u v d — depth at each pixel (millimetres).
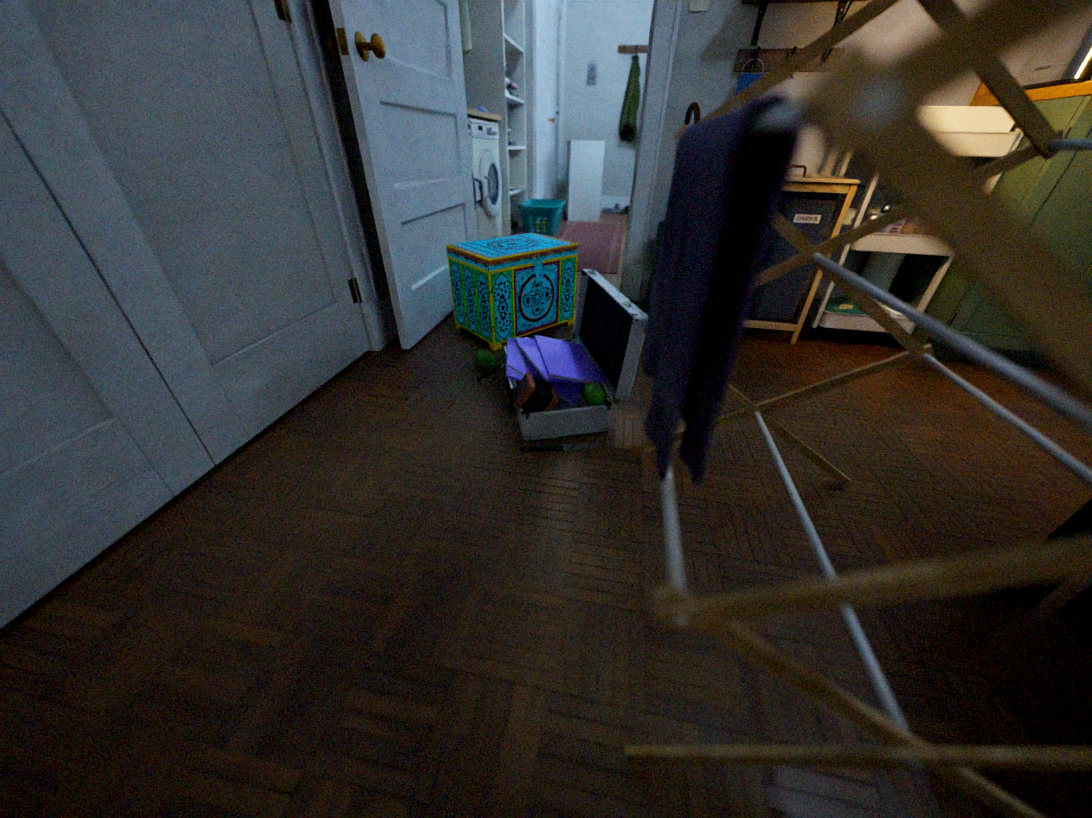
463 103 1798
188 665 627
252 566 774
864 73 141
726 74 1603
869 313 766
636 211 1916
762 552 825
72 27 666
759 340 1744
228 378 998
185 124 848
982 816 502
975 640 684
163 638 660
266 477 978
